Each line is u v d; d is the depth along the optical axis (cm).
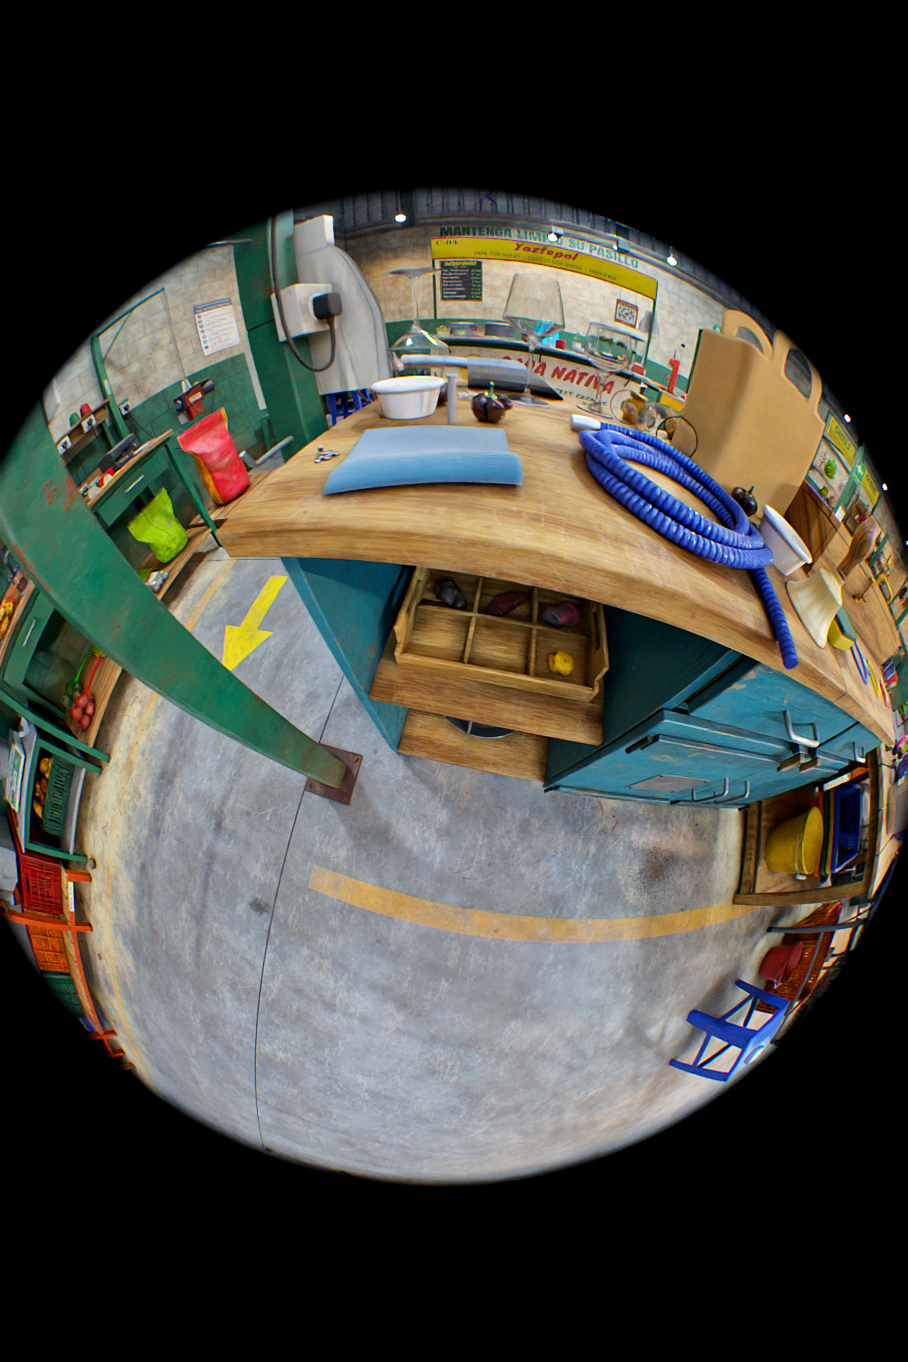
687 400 18.7
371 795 87.9
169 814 81.9
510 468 16.4
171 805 83.5
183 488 143.9
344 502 17.9
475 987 60.7
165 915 62.7
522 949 65.8
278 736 52.7
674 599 14.6
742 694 21.4
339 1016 54.4
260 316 12.5
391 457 17.6
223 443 122.9
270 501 19.1
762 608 14.0
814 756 23.6
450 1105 32.3
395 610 58.7
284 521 17.4
